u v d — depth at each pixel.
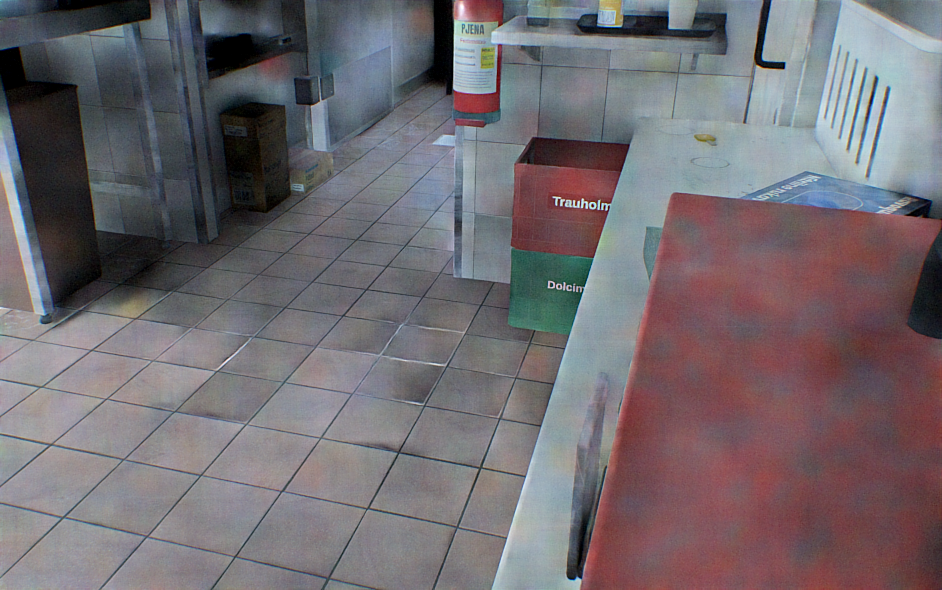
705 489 0.219
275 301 2.654
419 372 2.263
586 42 2.077
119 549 1.639
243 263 2.931
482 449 1.949
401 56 5.332
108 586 1.552
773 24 1.522
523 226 2.349
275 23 3.661
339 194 3.639
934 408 0.257
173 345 2.386
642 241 0.811
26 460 1.894
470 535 1.687
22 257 2.397
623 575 0.191
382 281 2.809
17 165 2.292
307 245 3.096
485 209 2.708
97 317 2.540
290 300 2.663
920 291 0.299
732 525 0.207
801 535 0.204
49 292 2.475
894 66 0.820
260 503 1.768
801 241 0.381
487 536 1.685
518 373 2.270
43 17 2.267
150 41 2.789
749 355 0.285
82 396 2.137
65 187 2.567
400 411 2.089
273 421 2.045
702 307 0.318
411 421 2.050
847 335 0.299
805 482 0.223
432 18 5.873
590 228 2.300
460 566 1.608
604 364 0.592
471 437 1.992
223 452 1.929
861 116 0.925
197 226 3.057
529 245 2.366
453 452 1.937
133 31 2.698
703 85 2.362
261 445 1.954
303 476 1.852
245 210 3.421
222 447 1.945
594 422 0.271
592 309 0.672
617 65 2.403
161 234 3.014
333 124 4.173
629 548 0.199
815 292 0.332
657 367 0.276
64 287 2.635
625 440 0.239
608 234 0.827
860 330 0.303
